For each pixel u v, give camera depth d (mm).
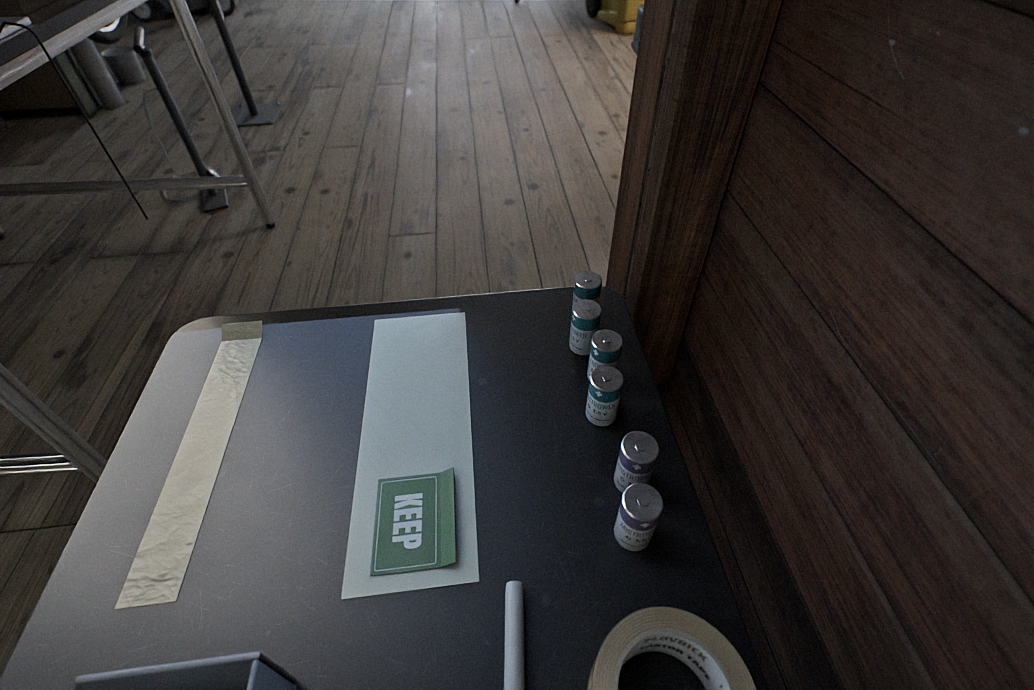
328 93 3055
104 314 1746
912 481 384
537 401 564
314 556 449
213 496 488
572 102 2951
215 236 2058
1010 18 289
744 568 666
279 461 514
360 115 2840
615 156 2505
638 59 636
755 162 558
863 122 401
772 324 553
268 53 3539
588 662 394
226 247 2007
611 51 3545
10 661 395
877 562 428
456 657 396
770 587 604
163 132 2703
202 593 429
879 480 418
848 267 431
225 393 572
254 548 454
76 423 1441
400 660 395
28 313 1752
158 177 2381
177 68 3347
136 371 1573
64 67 2690
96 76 2794
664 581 434
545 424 543
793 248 504
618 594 427
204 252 1985
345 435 535
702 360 740
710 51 508
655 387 577
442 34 3810
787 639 577
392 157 2507
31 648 401
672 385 870
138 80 3155
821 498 494
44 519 1251
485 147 2575
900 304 381
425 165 2449
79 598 426
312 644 403
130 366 1587
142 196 2267
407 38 3750
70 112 2879
